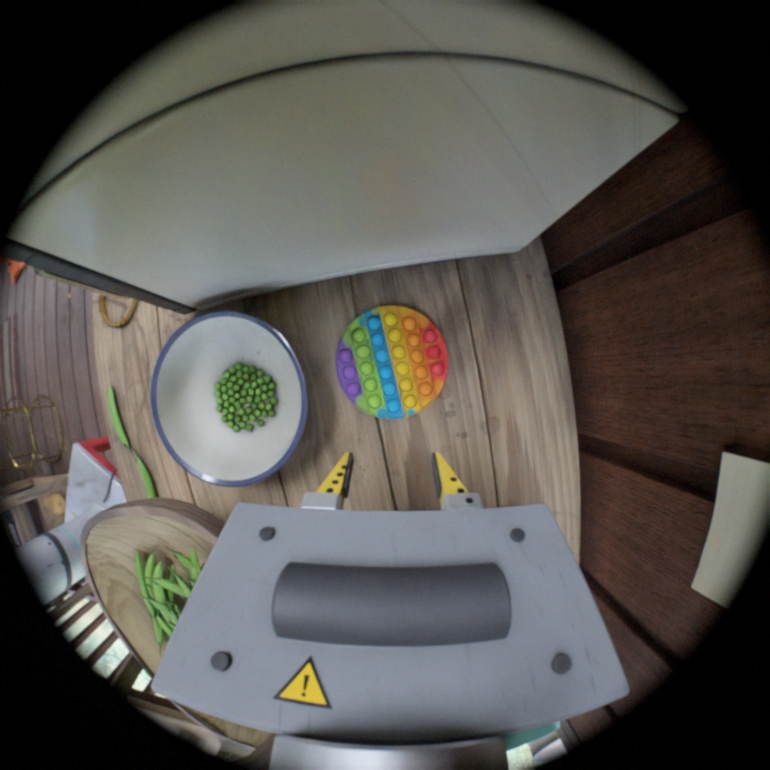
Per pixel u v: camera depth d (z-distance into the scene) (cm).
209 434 29.4
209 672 5.3
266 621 7.1
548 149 12.8
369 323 31.0
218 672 5.3
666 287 18.3
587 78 7.5
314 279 29.0
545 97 8.9
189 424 28.4
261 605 7.5
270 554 9.4
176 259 17.3
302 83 7.5
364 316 31.2
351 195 15.9
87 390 110.0
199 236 15.6
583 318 30.5
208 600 7.4
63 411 109.0
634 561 24.7
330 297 31.4
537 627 6.7
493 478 33.0
